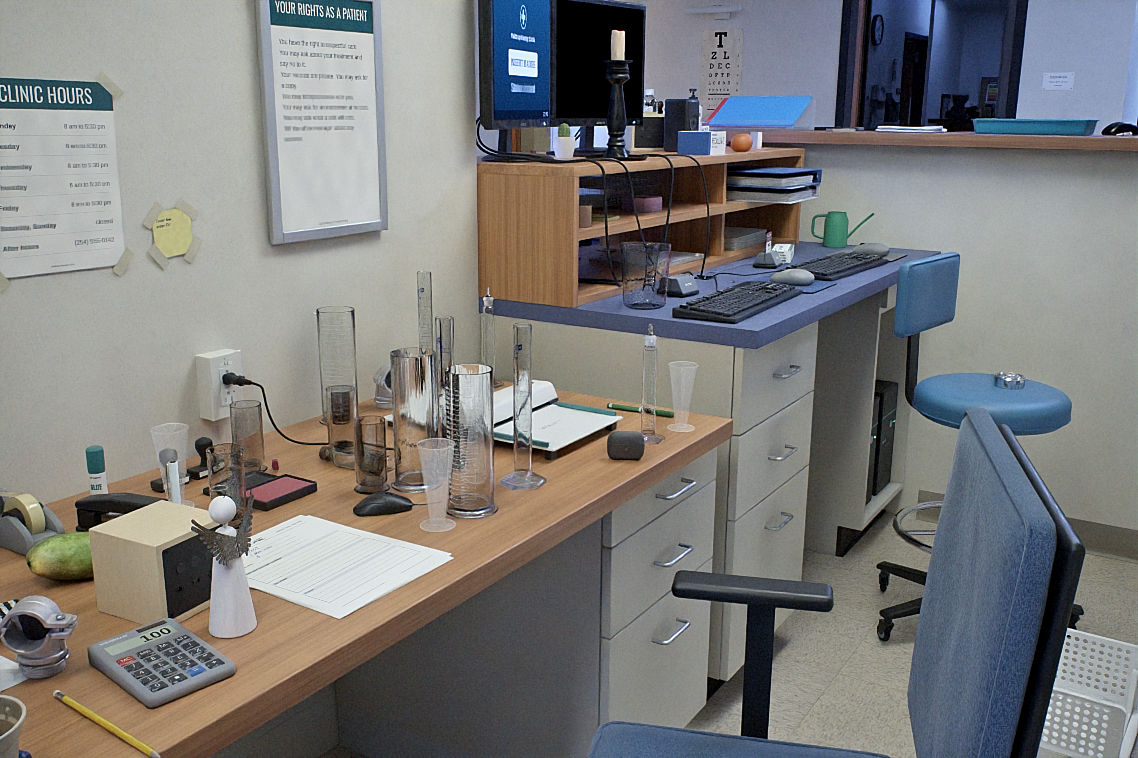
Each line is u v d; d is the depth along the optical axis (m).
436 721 2.131
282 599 1.332
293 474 1.783
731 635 2.359
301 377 2.071
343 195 2.078
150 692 1.096
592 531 1.827
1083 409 3.260
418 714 2.155
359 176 2.108
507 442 1.960
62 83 1.575
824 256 3.048
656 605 2.001
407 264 2.289
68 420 1.662
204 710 1.087
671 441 1.972
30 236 1.566
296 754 2.207
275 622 1.273
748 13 6.413
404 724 2.184
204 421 1.887
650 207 2.791
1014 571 0.983
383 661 2.178
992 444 1.187
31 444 1.616
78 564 1.355
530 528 1.561
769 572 2.515
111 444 1.733
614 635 1.877
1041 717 1.011
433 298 2.379
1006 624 0.993
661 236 3.191
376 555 1.459
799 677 2.595
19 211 1.546
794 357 2.456
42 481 1.639
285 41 1.903
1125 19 5.387
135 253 1.722
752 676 1.578
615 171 2.464
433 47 2.263
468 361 2.522
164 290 1.778
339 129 2.045
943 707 1.169
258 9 1.846
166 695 1.095
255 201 1.915
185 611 1.277
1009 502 1.047
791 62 6.336
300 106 1.954
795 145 3.569
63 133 1.587
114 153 1.662
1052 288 3.236
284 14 1.893
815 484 3.286
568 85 2.787
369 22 2.073
